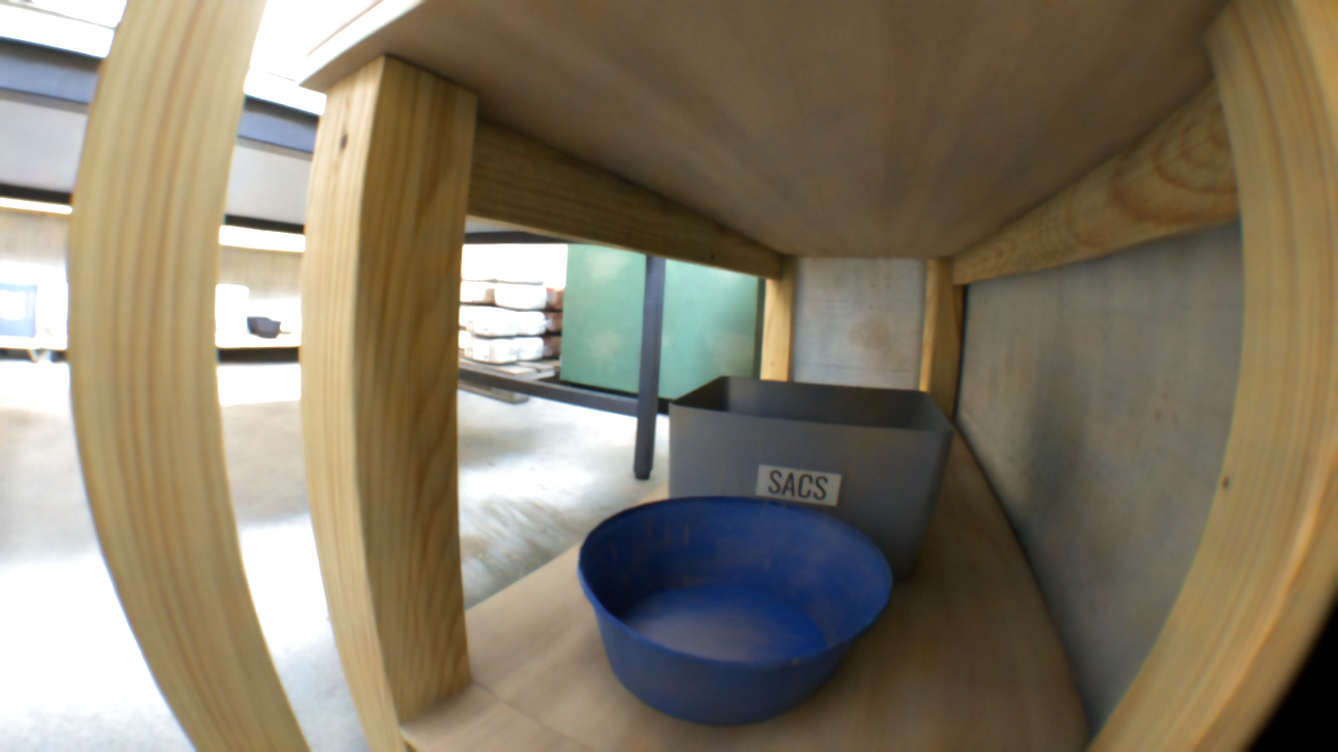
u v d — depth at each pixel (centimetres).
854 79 26.7
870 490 48.6
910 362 182.1
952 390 117.6
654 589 48.8
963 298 122.9
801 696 26.5
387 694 24.5
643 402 123.9
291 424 132.8
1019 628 27.8
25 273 116.2
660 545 50.8
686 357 185.4
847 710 25.6
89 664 18.1
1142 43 11.7
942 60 21.7
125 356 9.9
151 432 10.4
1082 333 40.2
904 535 45.6
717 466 59.3
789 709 26.8
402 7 22.4
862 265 198.0
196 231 12.3
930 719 21.0
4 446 44.9
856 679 29.5
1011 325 72.5
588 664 35.8
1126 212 24.4
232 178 74.7
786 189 59.8
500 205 42.1
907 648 31.9
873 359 191.9
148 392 10.5
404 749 23.9
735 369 174.1
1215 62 7.2
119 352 9.7
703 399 77.8
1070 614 24.2
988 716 18.1
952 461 84.6
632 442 156.6
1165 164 17.3
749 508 52.3
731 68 27.9
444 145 31.5
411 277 29.5
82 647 19.6
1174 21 8.7
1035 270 54.9
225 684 9.9
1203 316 15.3
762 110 34.3
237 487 81.8
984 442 81.2
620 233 60.3
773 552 48.8
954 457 86.8
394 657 25.4
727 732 25.8
